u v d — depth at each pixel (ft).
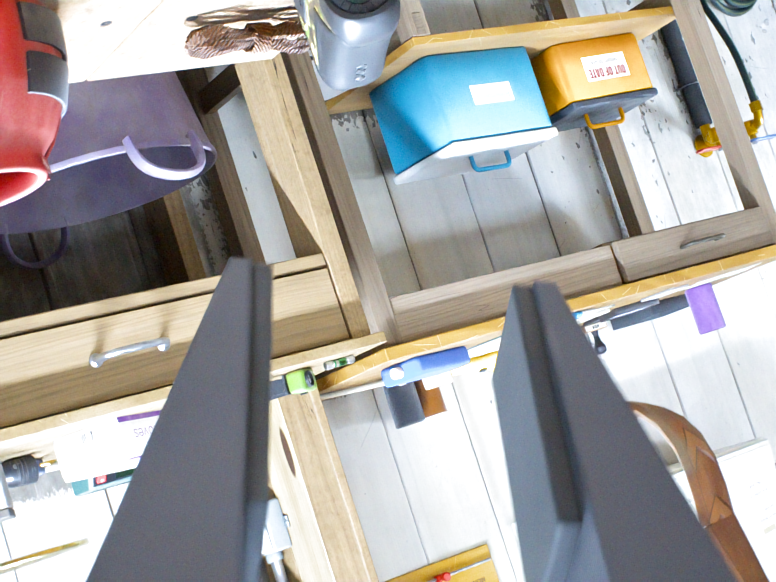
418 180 10.447
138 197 9.109
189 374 0.417
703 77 10.902
